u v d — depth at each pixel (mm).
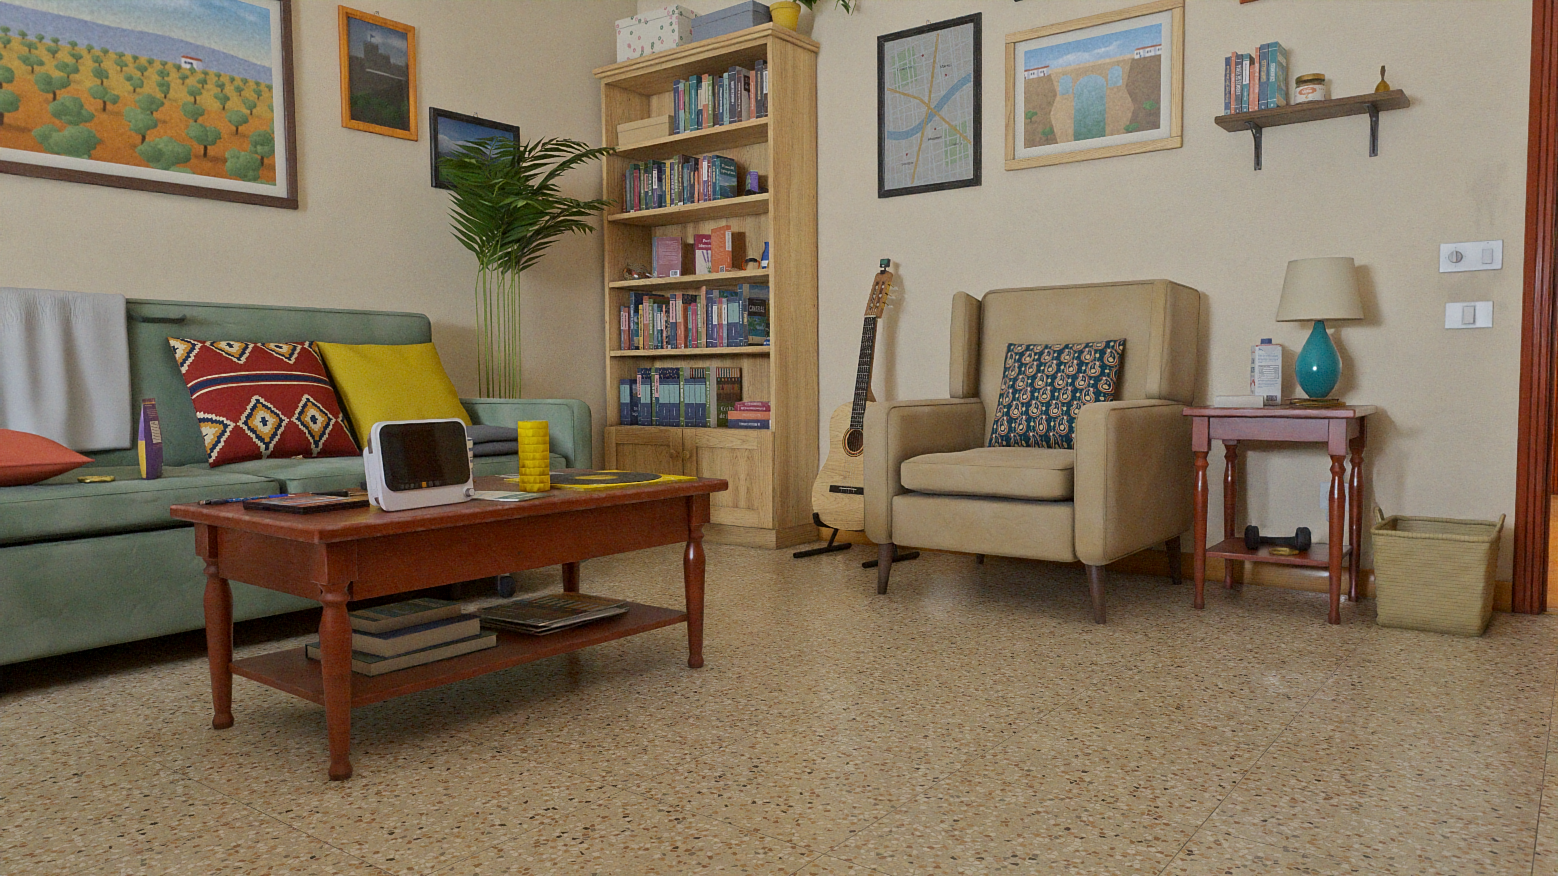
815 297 4353
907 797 1709
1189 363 3320
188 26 3339
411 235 4003
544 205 3763
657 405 4618
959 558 3958
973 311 3690
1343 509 2841
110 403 2995
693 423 4499
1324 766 1829
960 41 3923
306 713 2170
